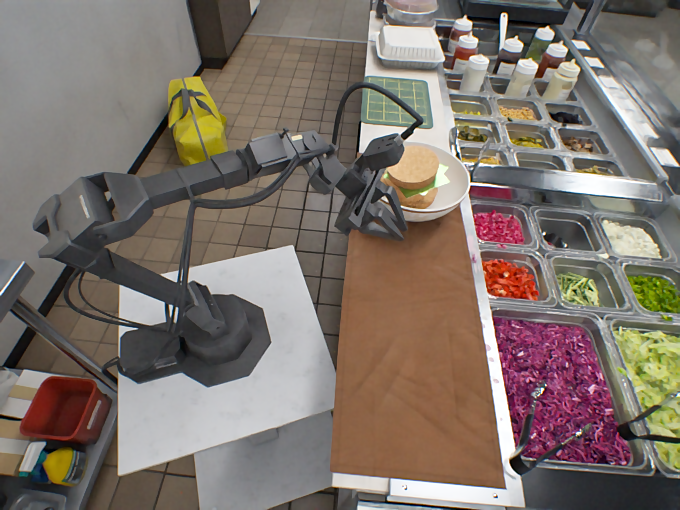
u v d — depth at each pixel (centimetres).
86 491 119.2
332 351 165.7
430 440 57.6
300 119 276.3
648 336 78.8
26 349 160.7
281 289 88.7
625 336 78.5
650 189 99.2
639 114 120.4
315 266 193.9
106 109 198.8
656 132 114.1
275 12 403.4
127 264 53.4
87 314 64.7
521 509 53.6
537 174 101.0
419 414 59.9
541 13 163.8
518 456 54.8
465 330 69.5
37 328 95.8
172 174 48.0
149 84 237.7
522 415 70.1
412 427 58.7
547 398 72.0
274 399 73.1
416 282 75.8
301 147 53.3
